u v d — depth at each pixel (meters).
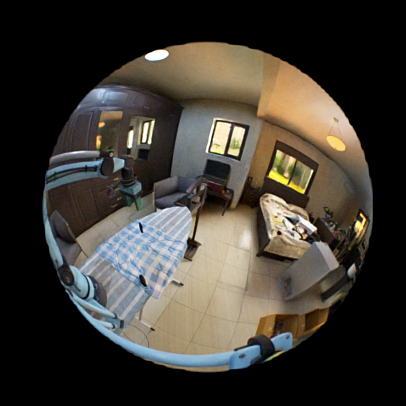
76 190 0.740
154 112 1.515
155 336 0.400
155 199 1.704
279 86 0.606
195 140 2.535
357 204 1.171
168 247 0.513
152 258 0.431
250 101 1.511
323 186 2.250
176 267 0.460
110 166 0.202
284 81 0.426
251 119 1.853
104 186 1.292
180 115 2.256
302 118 1.113
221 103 1.859
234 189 2.777
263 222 2.103
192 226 2.016
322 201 2.443
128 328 0.341
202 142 2.506
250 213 2.952
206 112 2.087
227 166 2.561
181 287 1.025
